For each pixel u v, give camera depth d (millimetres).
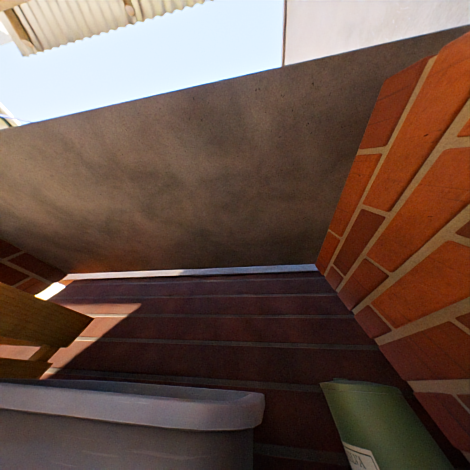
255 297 463
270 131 249
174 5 906
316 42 533
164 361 336
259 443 223
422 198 173
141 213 387
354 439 138
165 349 359
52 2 944
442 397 184
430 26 241
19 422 100
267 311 415
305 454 210
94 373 332
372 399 149
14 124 2109
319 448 213
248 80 208
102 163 300
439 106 148
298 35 645
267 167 290
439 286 171
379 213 237
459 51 131
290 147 264
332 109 225
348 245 319
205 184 322
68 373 339
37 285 549
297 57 681
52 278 592
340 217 328
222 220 391
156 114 240
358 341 324
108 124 253
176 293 520
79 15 966
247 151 272
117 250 508
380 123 210
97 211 390
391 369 277
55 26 999
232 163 288
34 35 1032
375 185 231
